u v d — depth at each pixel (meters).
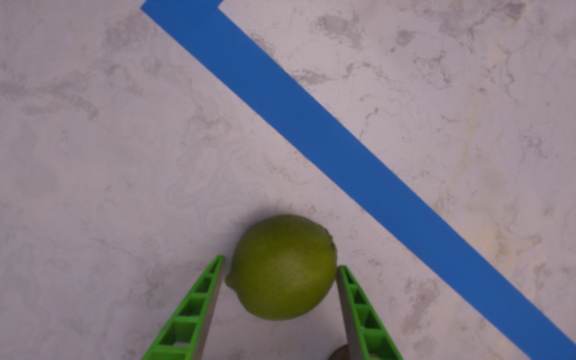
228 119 0.192
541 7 0.212
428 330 0.222
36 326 0.188
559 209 0.227
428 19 0.203
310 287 0.146
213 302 0.141
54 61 0.177
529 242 0.226
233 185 0.196
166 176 0.190
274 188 0.199
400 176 0.209
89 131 0.183
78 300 0.190
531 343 0.233
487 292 0.225
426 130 0.209
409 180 0.210
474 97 0.211
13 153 0.179
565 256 0.231
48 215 0.184
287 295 0.143
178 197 0.192
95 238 0.188
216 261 0.163
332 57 0.197
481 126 0.214
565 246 0.230
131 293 0.194
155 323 0.197
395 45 0.201
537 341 0.234
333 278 0.159
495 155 0.217
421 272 0.217
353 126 0.202
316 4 0.193
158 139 0.188
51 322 0.189
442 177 0.213
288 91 0.195
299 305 0.147
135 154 0.187
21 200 0.181
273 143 0.197
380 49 0.200
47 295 0.187
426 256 0.217
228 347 0.204
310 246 0.151
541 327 0.233
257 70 0.192
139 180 0.188
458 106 0.210
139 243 0.192
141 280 0.194
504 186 0.220
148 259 0.193
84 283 0.190
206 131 0.191
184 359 0.109
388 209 0.210
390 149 0.207
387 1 0.198
